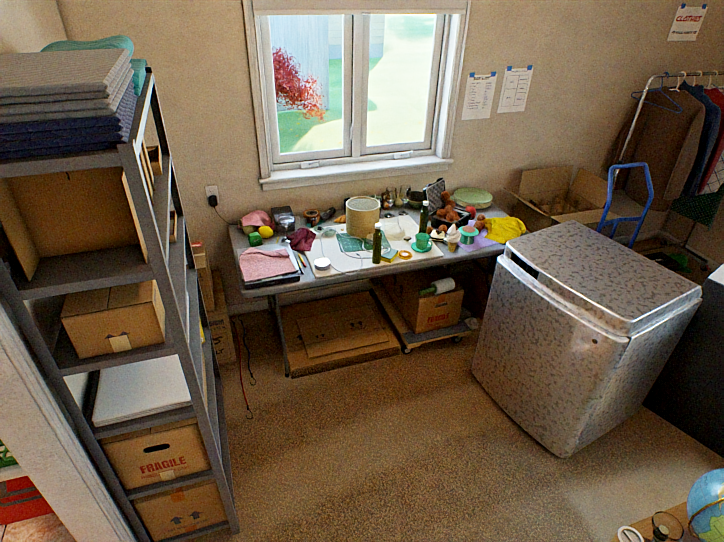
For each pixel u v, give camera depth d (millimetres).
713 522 1372
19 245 1108
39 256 1218
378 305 3412
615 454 2408
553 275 2072
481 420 2576
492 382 2623
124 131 1072
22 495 1955
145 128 2420
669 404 2543
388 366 2905
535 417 2378
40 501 2013
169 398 1524
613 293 1968
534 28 2793
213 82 2400
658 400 2590
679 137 3006
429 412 2615
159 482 1708
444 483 2259
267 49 2495
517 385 2424
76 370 1286
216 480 1770
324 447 2413
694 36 3197
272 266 2407
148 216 1102
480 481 2271
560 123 3259
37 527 2030
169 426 1573
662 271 2119
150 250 1153
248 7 2250
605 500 2197
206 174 2663
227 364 2887
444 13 2532
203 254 2595
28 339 1182
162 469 1670
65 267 1191
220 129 2546
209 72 2367
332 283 2471
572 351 2045
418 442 2450
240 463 2325
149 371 1620
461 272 3774
